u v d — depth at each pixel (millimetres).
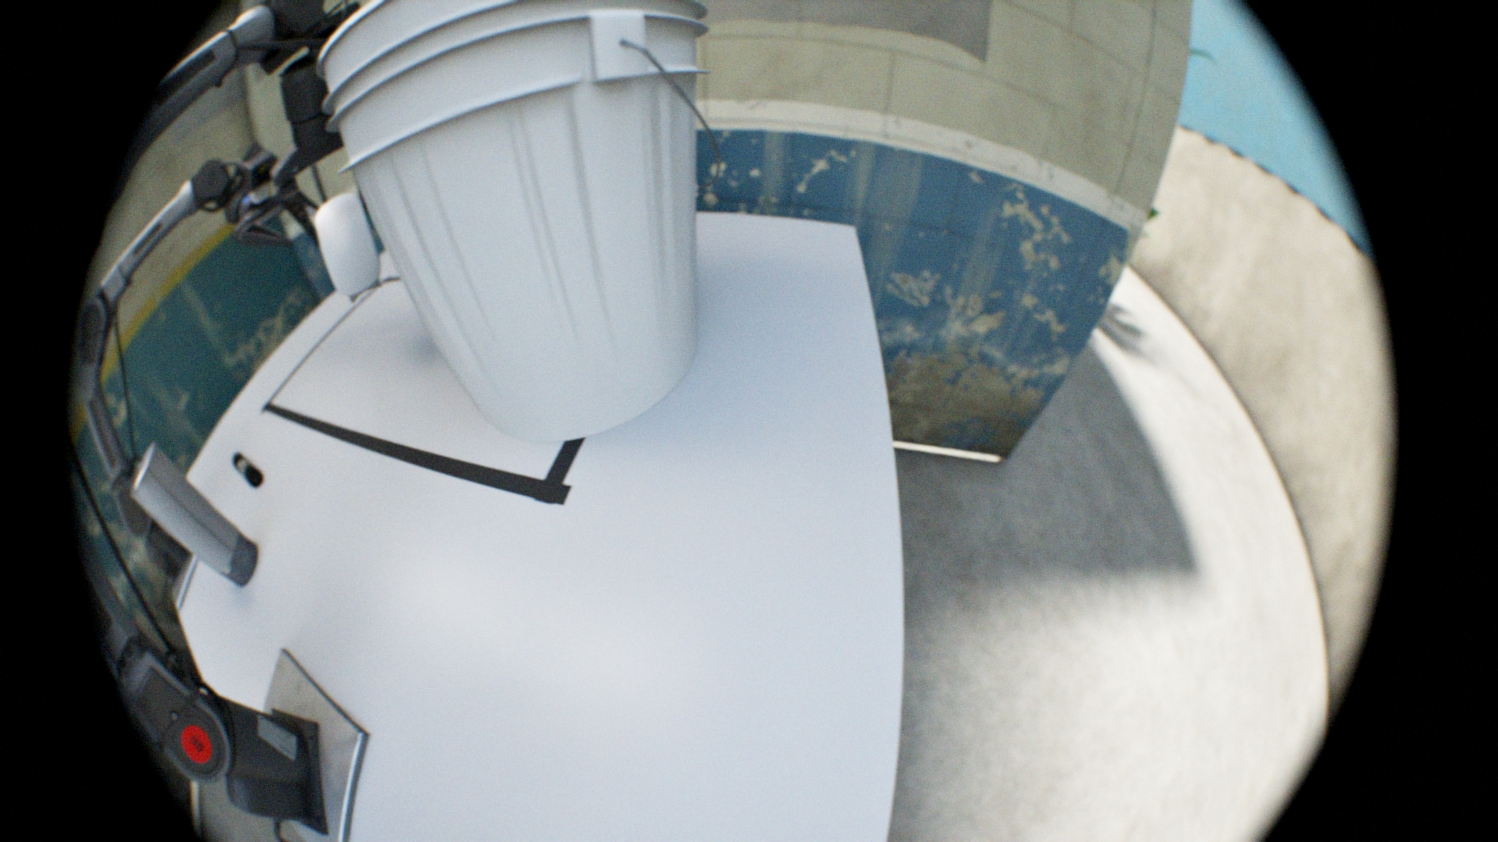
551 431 322
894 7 442
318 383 409
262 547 225
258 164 159
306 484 288
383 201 153
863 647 223
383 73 90
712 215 697
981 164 652
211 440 326
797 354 410
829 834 146
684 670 216
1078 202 619
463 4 81
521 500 293
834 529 280
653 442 333
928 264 880
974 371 1088
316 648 180
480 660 208
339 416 359
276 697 129
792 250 586
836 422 348
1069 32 325
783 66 598
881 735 185
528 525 279
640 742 185
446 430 342
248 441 328
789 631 232
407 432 341
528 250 199
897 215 806
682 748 184
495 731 178
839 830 147
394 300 557
